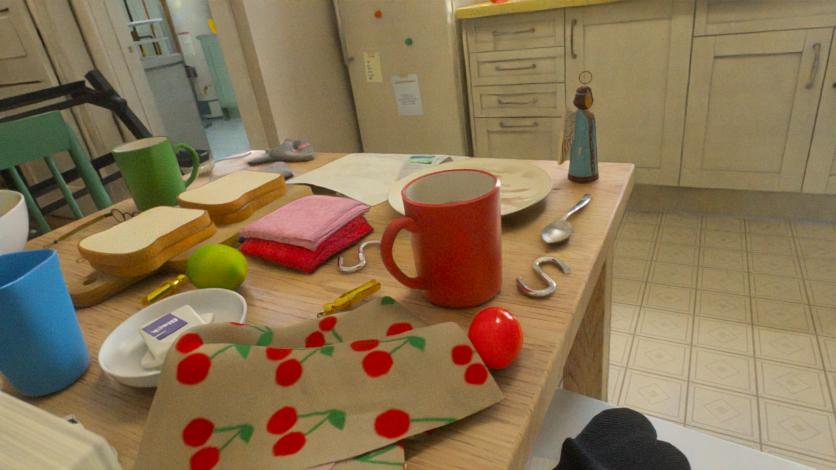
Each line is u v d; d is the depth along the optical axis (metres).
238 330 0.361
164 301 0.424
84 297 0.488
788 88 1.690
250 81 2.086
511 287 0.425
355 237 0.540
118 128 2.717
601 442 0.610
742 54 1.704
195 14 5.213
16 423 0.162
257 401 0.319
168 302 0.426
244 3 1.930
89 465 0.148
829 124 1.673
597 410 0.661
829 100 1.644
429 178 0.428
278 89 2.128
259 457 0.281
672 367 1.319
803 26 1.594
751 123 1.787
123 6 5.045
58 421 0.161
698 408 1.189
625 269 1.773
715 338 1.396
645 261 1.803
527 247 0.485
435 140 2.384
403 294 0.438
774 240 1.813
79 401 0.365
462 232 0.371
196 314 0.400
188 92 3.314
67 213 3.120
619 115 1.992
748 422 1.134
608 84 1.961
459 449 0.283
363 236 0.550
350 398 0.308
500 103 2.158
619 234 2.009
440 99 2.275
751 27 1.660
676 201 2.087
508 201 0.576
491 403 0.298
